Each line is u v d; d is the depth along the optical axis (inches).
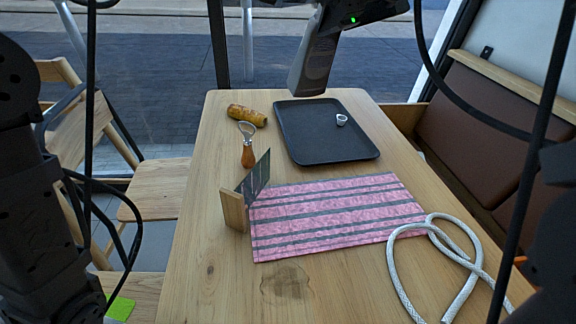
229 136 30.79
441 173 44.25
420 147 54.31
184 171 41.63
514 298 17.44
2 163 6.99
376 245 20.16
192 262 18.48
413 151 29.96
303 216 21.85
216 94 39.22
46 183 8.15
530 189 6.23
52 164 8.26
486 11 39.68
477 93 39.16
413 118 51.80
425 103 50.04
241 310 16.18
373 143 29.55
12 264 7.91
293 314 16.13
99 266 39.02
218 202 22.86
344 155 28.59
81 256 10.07
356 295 17.17
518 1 34.91
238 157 27.81
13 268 7.98
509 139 34.17
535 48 33.00
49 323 9.35
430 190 25.11
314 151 28.93
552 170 3.36
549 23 31.37
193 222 21.12
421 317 16.29
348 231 20.87
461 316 16.43
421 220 22.03
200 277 17.67
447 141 44.14
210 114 34.56
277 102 36.65
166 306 16.19
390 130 33.29
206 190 23.91
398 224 21.61
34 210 8.02
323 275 18.13
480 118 7.34
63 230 9.14
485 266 19.16
